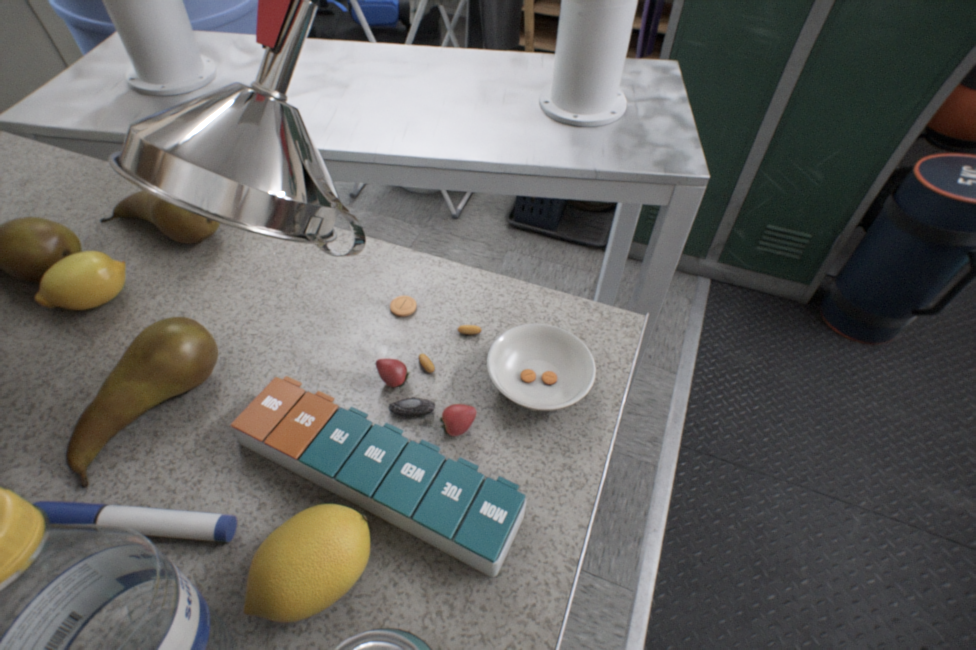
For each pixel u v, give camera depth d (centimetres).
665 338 173.2
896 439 151.7
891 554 132.4
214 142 31.0
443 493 40.7
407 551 41.0
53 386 50.0
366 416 44.9
